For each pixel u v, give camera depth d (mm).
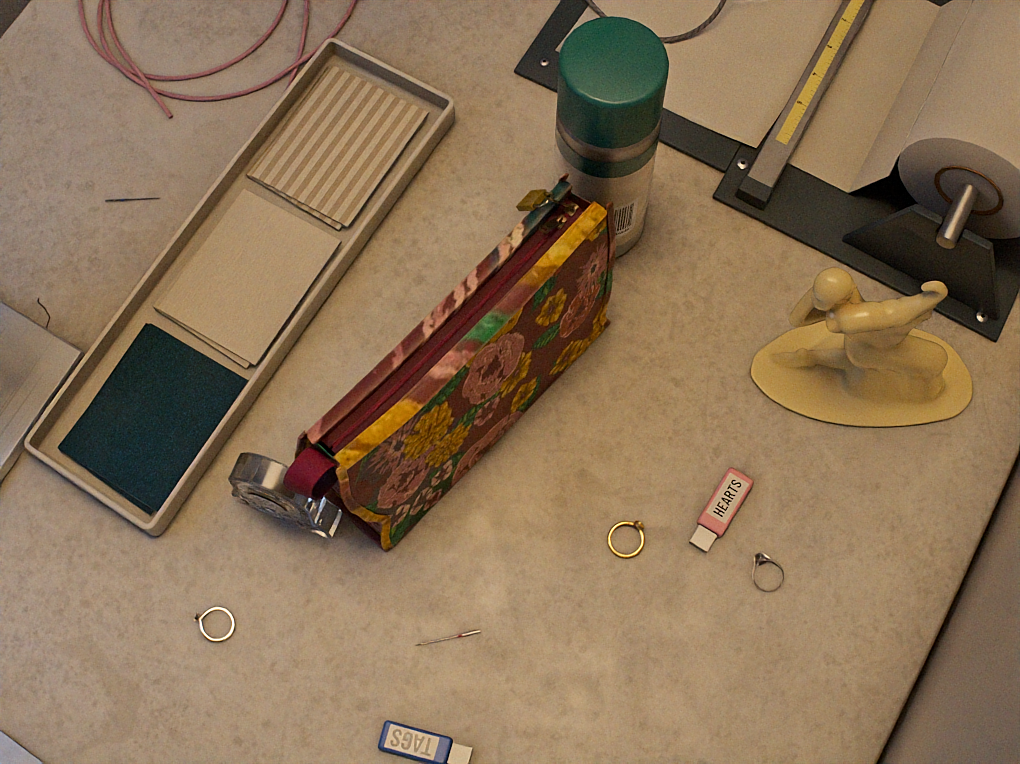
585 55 673
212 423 793
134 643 759
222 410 795
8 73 897
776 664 745
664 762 728
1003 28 755
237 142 870
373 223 832
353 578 769
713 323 816
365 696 746
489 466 790
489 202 849
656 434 793
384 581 768
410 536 777
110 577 773
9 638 762
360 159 851
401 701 744
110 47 901
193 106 881
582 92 666
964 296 804
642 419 797
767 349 806
